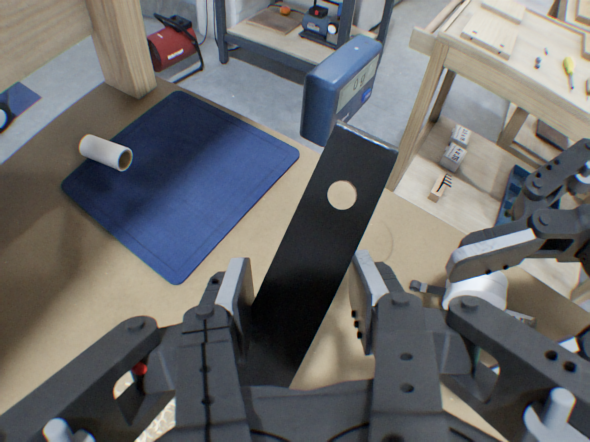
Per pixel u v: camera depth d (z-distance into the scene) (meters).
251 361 0.132
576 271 1.220
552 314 0.342
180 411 0.057
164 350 0.090
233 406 0.058
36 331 0.304
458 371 0.091
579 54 0.890
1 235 0.358
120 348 0.082
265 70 2.009
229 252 0.367
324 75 0.617
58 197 0.392
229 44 2.157
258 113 1.801
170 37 1.736
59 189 0.398
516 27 0.926
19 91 1.894
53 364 0.289
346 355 0.317
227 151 0.434
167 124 0.456
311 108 0.664
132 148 0.431
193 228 0.375
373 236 0.386
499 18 0.945
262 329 0.132
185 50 1.825
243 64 2.035
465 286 0.302
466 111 1.938
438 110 1.548
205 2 2.002
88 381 0.070
